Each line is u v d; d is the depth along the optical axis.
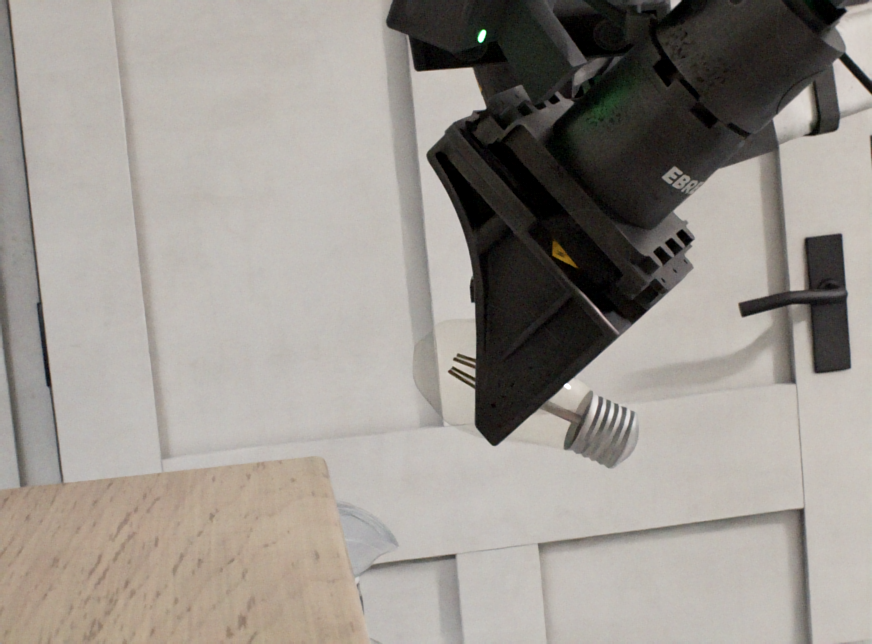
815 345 2.397
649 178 0.832
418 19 0.809
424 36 0.810
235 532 0.532
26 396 2.330
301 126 2.305
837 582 2.440
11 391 2.327
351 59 2.304
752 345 2.406
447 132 0.829
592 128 0.835
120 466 2.307
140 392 2.300
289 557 0.501
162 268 2.302
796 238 2.384
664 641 2.433
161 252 2.300
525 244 0.827
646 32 0.836
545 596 2.407
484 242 0.839
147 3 2.265
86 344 2.286
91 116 2.258
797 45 0.805
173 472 0.613
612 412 0.894
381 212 2.328
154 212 2.293
